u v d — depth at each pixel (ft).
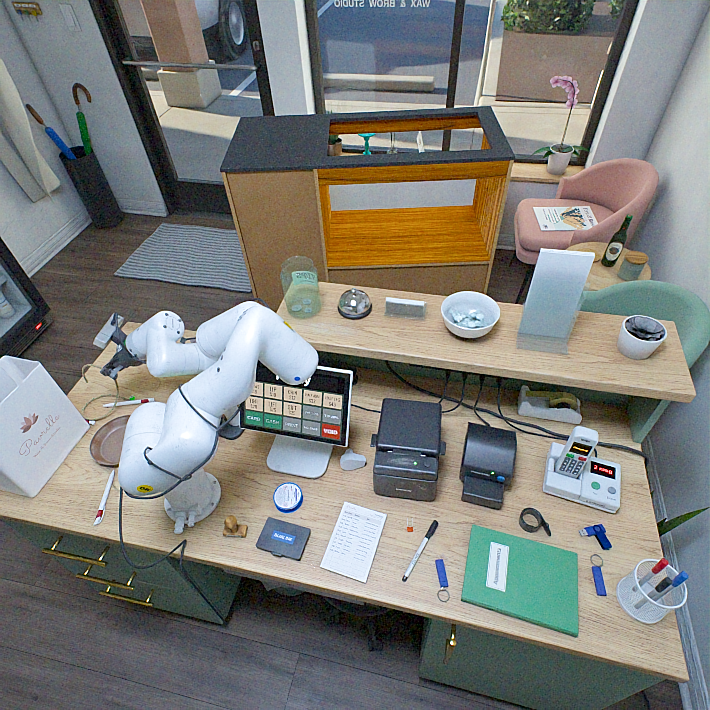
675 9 6.786
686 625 4.960
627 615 3.026
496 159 6.199
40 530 3.935
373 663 5.047
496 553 3.250
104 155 10.610
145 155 10.367
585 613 3.040
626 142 8.078
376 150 9.588
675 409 5.825
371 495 3.628
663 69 7.282
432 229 7.998
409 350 3.553
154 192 11.012
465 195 9.352
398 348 3.572
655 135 7.862
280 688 4.938
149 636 5.314
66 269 10.032
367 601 3.190
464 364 3.460
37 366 3.552
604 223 6.925
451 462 3.791
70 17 8.679
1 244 7.530
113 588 4.968
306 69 8.563
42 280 9.804
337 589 3.188
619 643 2.928
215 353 3.245
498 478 3.445
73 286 9.632
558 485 3.477
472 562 3.216
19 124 8.706
